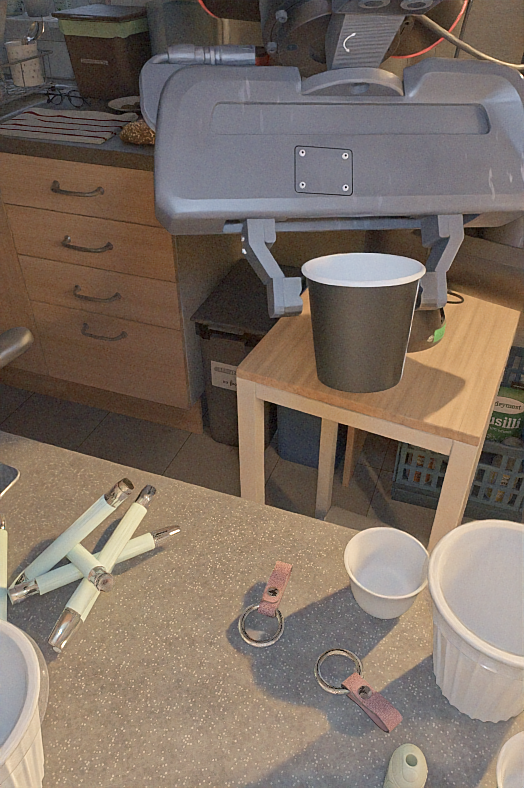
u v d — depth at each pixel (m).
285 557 0.532
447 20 0.429
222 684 0.445
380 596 0.447
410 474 1.715
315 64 0.341
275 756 0.408
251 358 0.891
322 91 0.303
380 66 1.565
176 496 0.587
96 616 0.488
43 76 2.043
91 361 1.906
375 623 0.483
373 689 0.429
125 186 1.503
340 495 1.810
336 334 0.310
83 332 1.790
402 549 0.495
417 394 0.824
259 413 0.922
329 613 0.490
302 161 0.304
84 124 1.572
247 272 1.906
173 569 0.523
